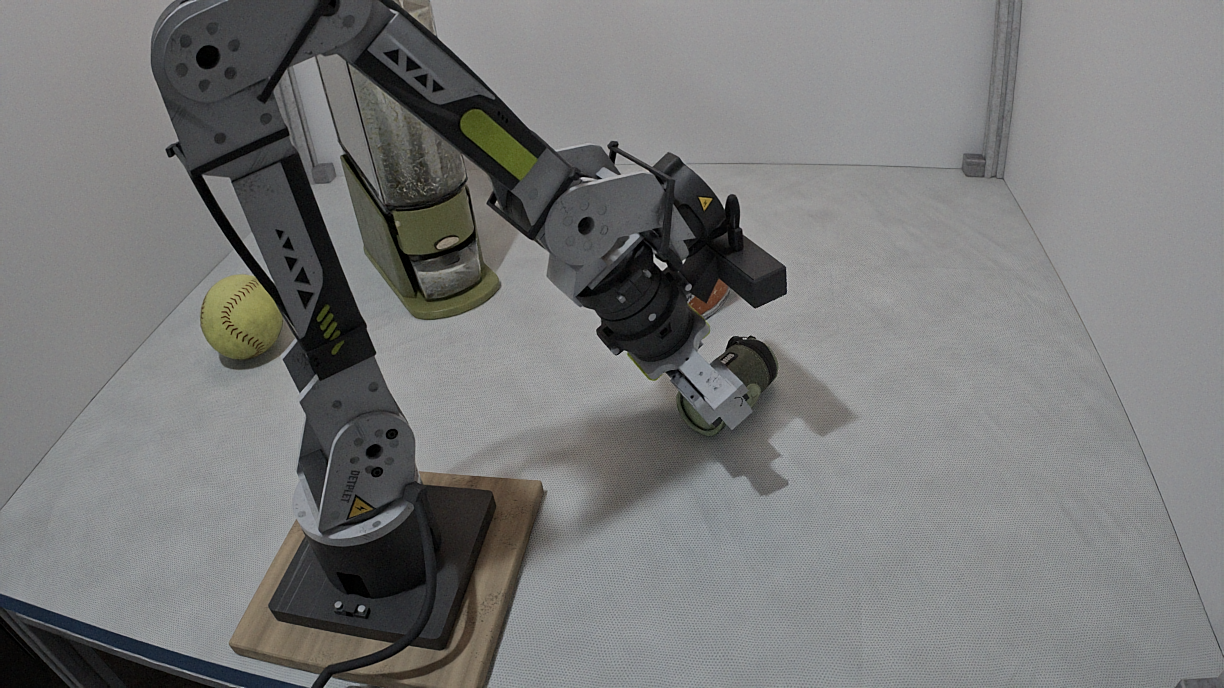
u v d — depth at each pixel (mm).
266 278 468
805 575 554
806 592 542
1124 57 616
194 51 323
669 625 532
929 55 1000
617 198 493
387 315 900
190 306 971
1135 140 611
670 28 1049
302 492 533
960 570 537
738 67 1065
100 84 795
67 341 776
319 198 1210
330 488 481
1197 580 476
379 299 931
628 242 537
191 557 612
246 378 823
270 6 332
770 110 1095
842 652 497
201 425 762
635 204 503
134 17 835
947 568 540
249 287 810
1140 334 616
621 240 542
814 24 1008
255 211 377
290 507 657
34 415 724
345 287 426
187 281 995
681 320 580
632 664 509
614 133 1158
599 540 603
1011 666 463
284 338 882
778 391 726
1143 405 604
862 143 1097
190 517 652
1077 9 716
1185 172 520
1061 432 636
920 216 978
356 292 951
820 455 653
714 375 566
